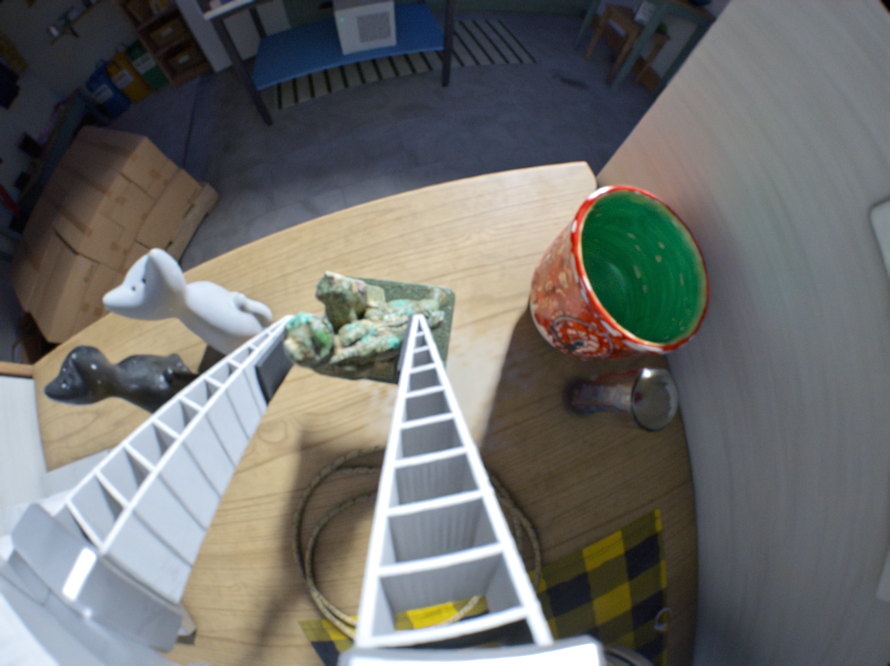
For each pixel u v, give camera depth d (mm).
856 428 64
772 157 85
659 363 213
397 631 172
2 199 563
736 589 138
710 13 689
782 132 73
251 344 90
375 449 191
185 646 152
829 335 80
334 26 1108
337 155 1225
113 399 187
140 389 140
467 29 1414
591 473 199
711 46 82
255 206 1175
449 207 222
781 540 105
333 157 1223
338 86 1290
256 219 1166
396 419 63
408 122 1267
